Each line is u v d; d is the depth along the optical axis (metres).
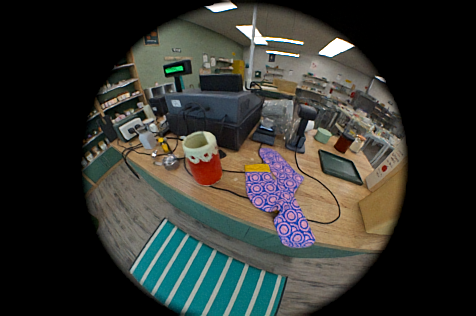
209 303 0.493
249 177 0.301
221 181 0.290
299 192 0.278
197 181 0.266
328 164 0.363
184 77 2.366
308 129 0.513
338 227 0.204
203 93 0.295
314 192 0.279
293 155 0.392
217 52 2.974
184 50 1.908
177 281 0.575
